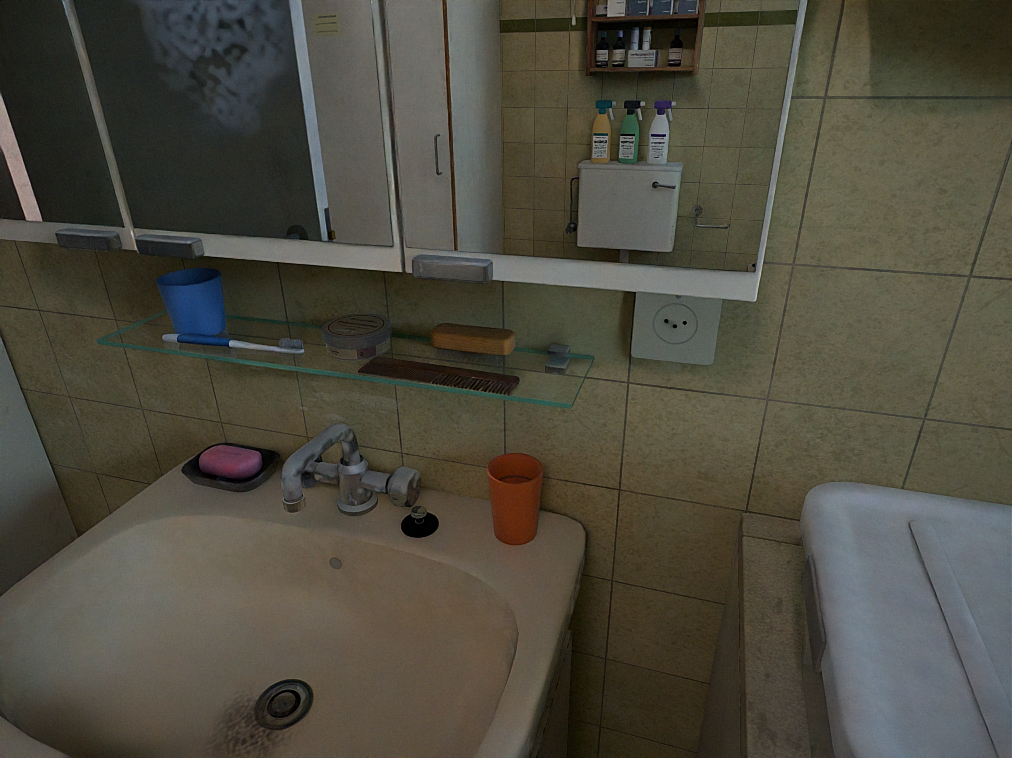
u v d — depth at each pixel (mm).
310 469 857
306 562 850
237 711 719
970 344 613
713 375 704
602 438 781
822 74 558
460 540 799
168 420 1006
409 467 896
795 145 587
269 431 949
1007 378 616
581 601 905
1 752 559
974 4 508
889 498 506
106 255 899
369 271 780
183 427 1003
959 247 582
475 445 844
